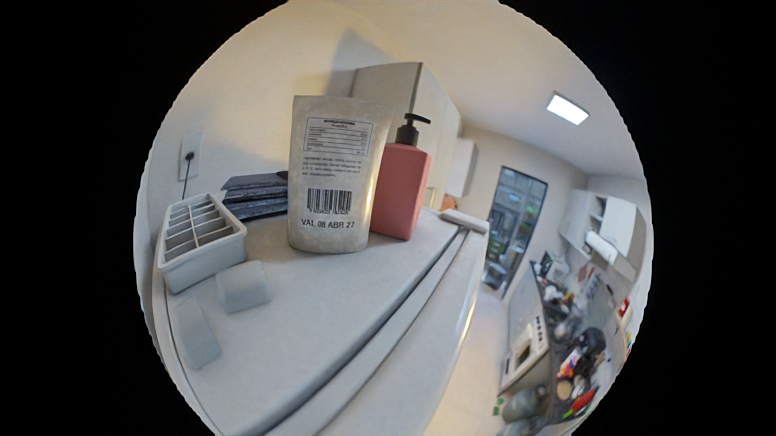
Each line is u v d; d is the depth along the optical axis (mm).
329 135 162
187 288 95
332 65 507
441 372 105
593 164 1154
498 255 3933
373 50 608
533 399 898
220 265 130
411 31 535
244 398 53
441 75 1053
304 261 188
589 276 1283
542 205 2234
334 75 547
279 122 477
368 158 185
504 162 2327
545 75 461
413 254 248
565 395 505
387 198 263
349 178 185
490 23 269
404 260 230
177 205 174
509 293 2808
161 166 137
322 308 137
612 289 773
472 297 188
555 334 1071
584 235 1383
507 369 1489
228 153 368
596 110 337
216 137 304
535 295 1814
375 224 282
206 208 200
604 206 1123
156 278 68
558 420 340
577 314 1085
